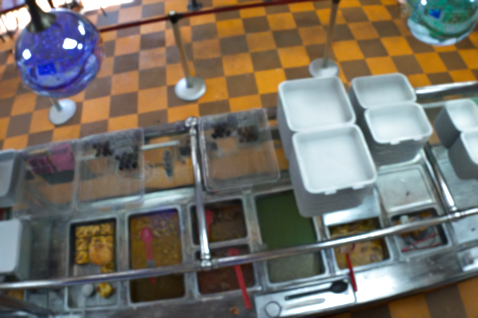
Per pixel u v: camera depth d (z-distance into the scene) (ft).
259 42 13.030
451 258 5.890
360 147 3.869
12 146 11.173
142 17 14.173
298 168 3.792
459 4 2.728
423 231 6.385
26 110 11.955
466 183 6.619
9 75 12.983
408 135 4.090
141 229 6.544
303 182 3.629
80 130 11.354
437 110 11.190
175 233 6.491
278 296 5.759
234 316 5.623
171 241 6.448
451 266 5.817
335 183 3.730
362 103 4.351
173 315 5.656
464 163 4.104
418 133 4.099
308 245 4.007
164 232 6.475
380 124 4.184
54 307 5.723
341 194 3.706
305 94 4.346
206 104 11.638
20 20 14.884
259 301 5.730
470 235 6.038
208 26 13.627
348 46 12.790
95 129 11.342
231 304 5.725
